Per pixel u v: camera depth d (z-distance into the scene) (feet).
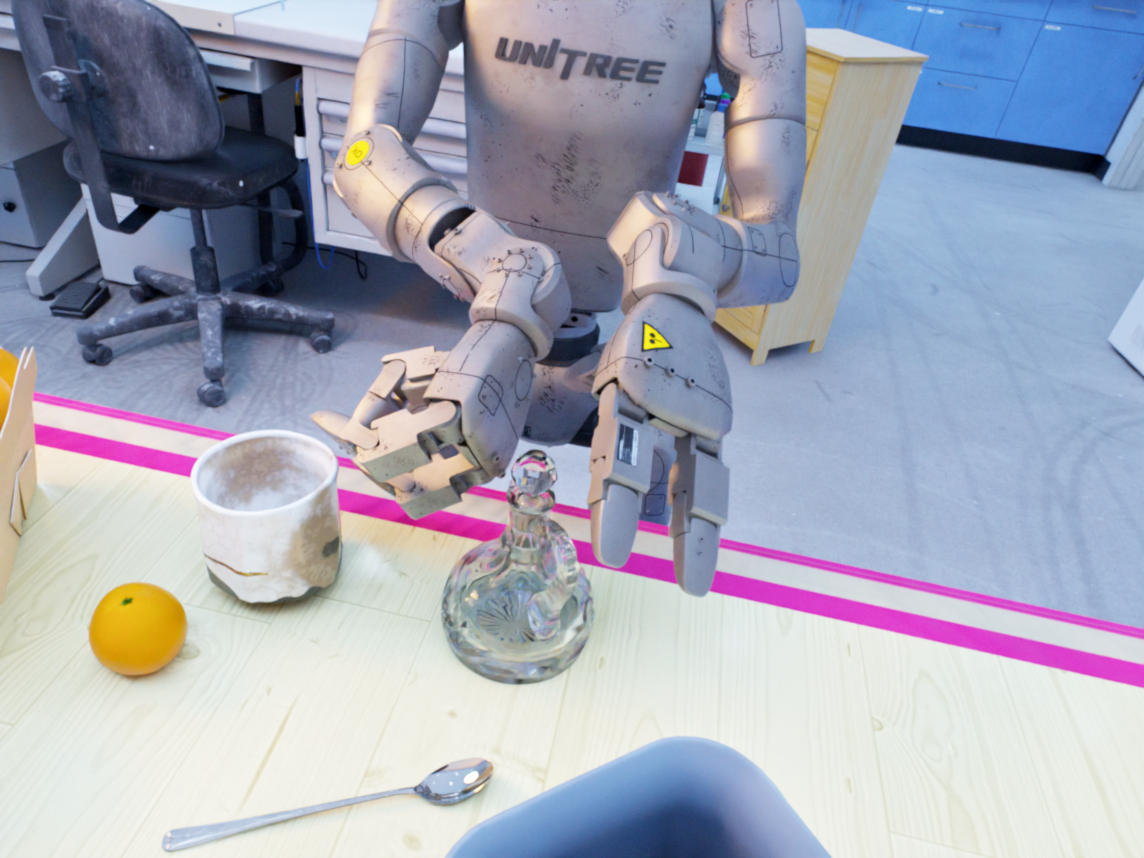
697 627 1.757
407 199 1.894
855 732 1.586
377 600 1.718
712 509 1.482
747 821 0.965
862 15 14.438
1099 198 14.124
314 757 1.418
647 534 1.996
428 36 2.142
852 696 1.656
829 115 6.630
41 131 7.328
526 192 2.355
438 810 1.367
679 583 1.436
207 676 1.525
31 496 1.833
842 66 6.404
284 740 1.438
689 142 8.022
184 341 7.221
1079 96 14.560
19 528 1.714
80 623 1.591
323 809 1.329
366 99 2.096
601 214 2.358
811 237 7.365
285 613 1.664
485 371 1.539
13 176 7.779
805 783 1.485
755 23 2.095
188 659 1.551
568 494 6.107
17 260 8.026
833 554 5.897
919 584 1.961
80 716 1.434
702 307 1.639
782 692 1.643
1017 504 6.647
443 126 5.699
